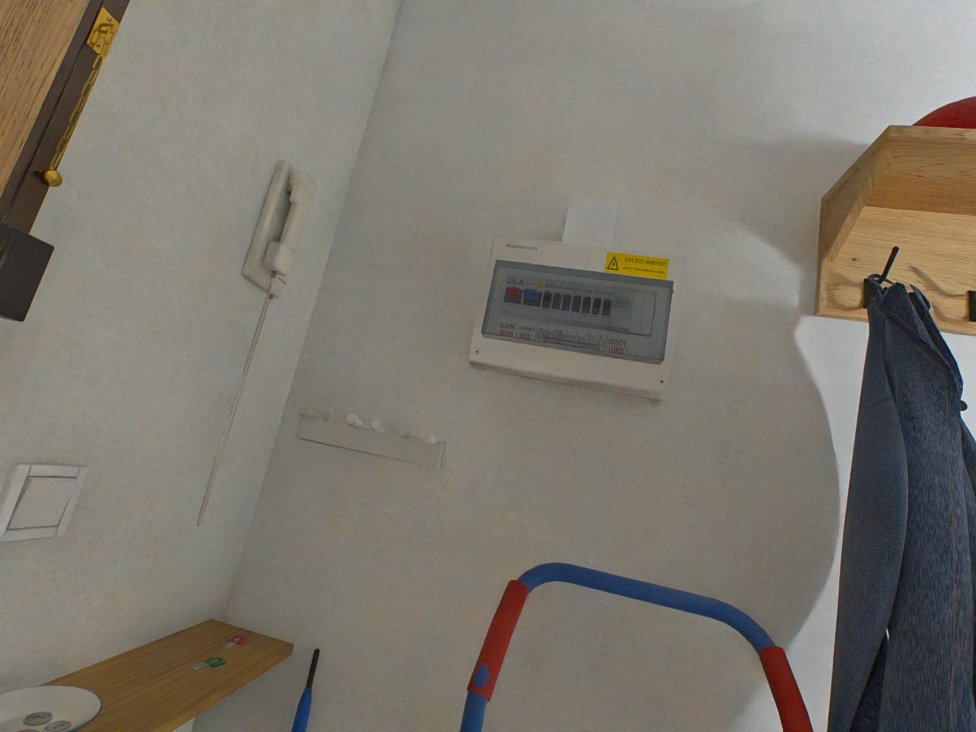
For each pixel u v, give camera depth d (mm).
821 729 733
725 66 1028
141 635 727
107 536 644
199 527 810
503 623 621
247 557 934
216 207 736
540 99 1080
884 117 947
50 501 552
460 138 1088
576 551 846
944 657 520
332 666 863
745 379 871
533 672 811
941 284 841
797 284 897
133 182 600
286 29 823
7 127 450
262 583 917
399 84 1151
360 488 932
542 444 899
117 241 592
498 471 899
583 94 1066
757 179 957
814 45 1008
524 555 857
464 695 819
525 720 796
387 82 1158
